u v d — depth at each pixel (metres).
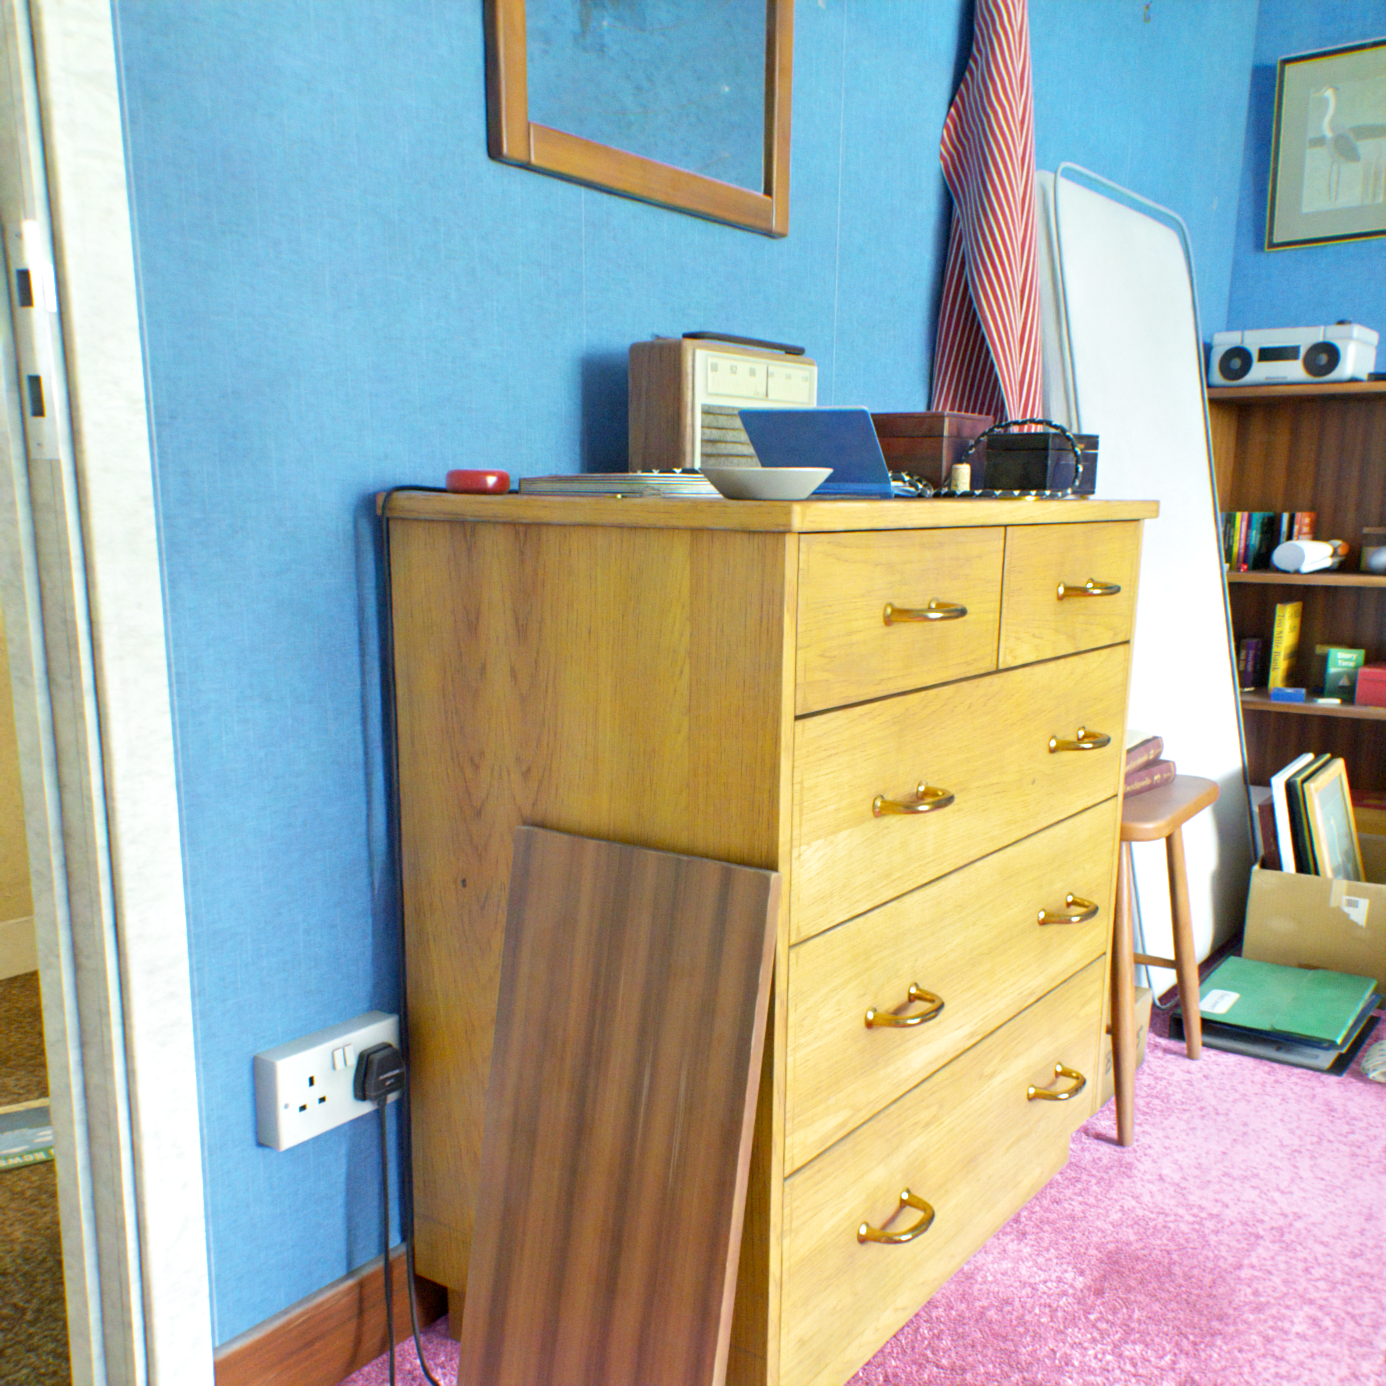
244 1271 1.349
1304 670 3.363
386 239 1.324
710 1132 1.172
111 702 1.143
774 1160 1.214
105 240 1.092
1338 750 3.352
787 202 1.804
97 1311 1.278
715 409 1.512
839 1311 1.355
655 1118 1.202
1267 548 3.321
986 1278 1.657
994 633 1.440
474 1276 1.315
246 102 1.191
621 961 1.223
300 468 1.278
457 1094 1.420
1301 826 2.605
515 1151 1.288
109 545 1.124
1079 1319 1.578
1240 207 3.305
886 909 1.325
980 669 1.424
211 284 1.185
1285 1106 2.133
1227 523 3.258
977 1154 1.588
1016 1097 1.663
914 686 1.311
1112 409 2.421
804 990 1.218
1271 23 3.212
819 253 1.918
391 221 1.327
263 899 1.306
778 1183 1.225
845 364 2.010
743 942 1.154
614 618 1.207
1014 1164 1.686
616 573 1.198
